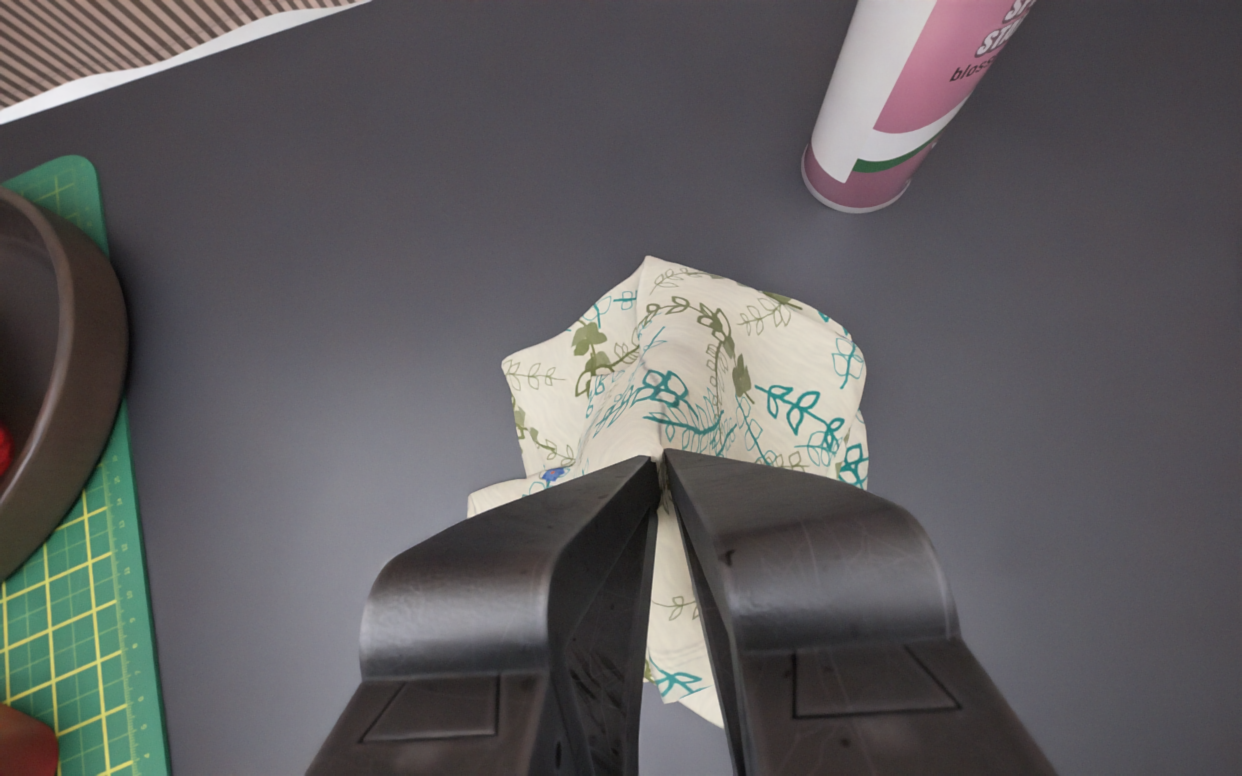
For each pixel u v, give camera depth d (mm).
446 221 290
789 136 275
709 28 300
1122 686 196
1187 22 263
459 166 298
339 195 304
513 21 321
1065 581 208
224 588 252
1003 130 261
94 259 292
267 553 253
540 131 297
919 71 175
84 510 270
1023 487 218
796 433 211
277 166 316
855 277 251
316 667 237
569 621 52
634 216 275
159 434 278
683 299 202
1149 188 244
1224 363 220
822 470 210
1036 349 232
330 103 323
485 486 248
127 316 301
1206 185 241
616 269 269
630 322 242
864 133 210
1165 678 195
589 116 295
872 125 204
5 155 349
